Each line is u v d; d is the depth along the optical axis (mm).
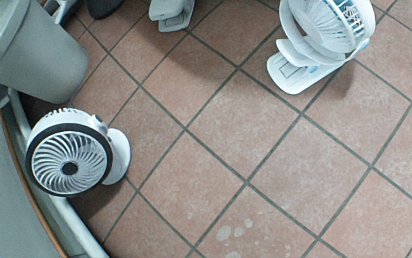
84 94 451
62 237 306
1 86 383
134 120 438
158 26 487
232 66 462
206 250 387
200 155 424
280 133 433
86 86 456
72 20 505
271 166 421
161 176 414
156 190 408
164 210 401
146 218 396
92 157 307
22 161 332
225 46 472
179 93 450
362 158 424
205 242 390
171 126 435
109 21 496
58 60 366
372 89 453
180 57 468
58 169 268
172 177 414
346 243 392
